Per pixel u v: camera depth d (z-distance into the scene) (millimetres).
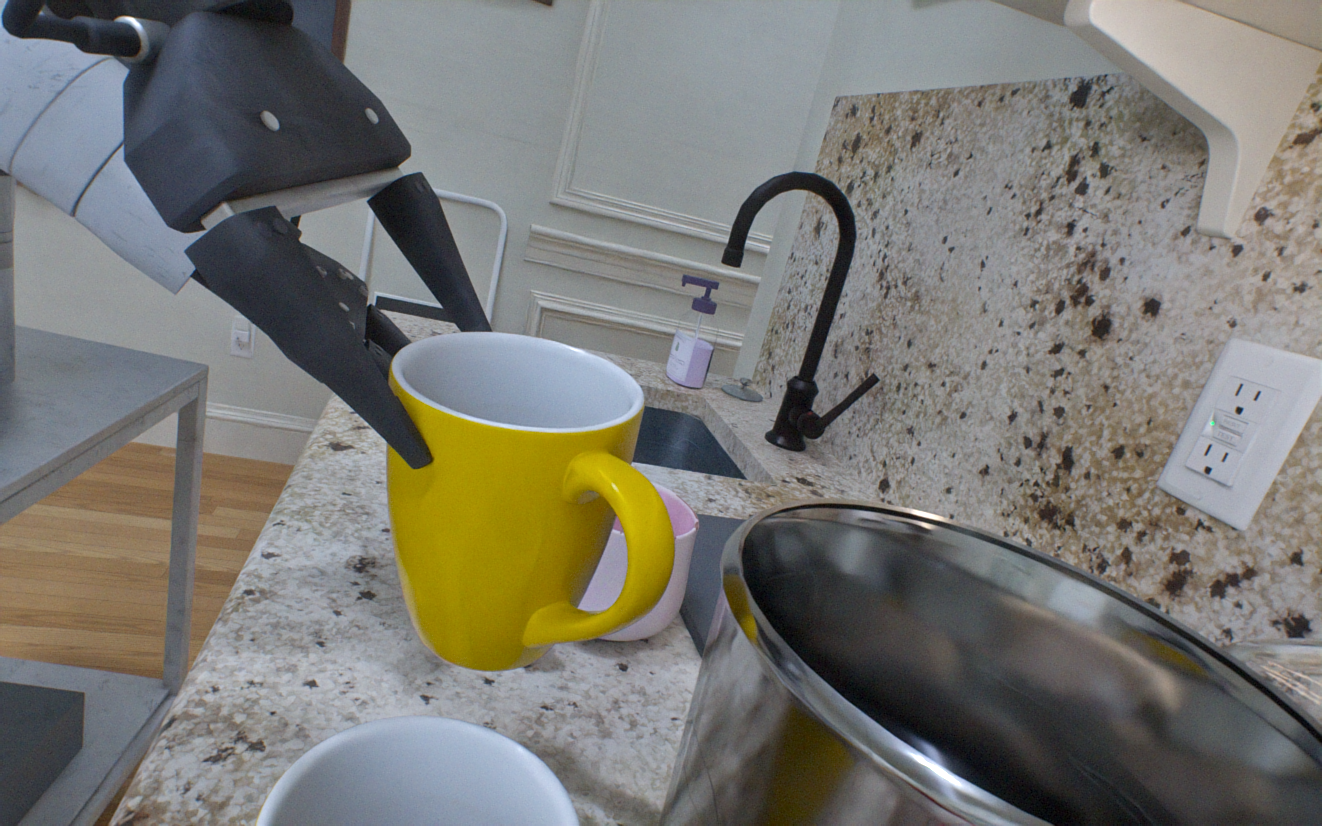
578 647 488
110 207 338
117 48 197
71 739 1103
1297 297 497
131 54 203
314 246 2425
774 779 201
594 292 2644
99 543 1966
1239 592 500
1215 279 550
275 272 201
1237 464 506
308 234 2409
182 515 1196
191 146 195
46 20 180
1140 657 289
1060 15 556
